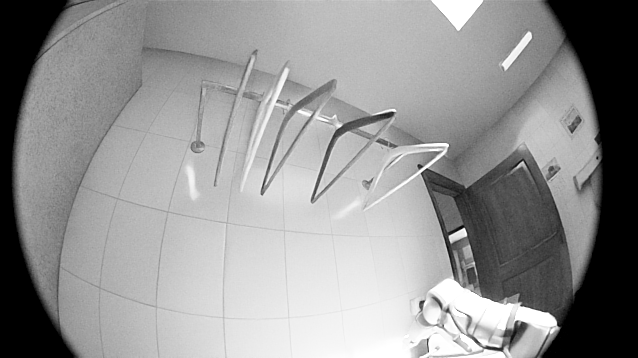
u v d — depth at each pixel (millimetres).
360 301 642
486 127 1725
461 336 172
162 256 441
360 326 579
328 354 474
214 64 1037
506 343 77
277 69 1218
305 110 607
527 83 1079
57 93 162
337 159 1035
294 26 976
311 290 597
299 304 552
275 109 1036
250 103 974
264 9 862
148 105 669
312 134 1056
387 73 1272
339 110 1358
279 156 864
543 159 1007
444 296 208
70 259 235
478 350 276
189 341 340
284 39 1043
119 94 518
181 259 468
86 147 376
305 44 1084
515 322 88
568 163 662
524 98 1211
